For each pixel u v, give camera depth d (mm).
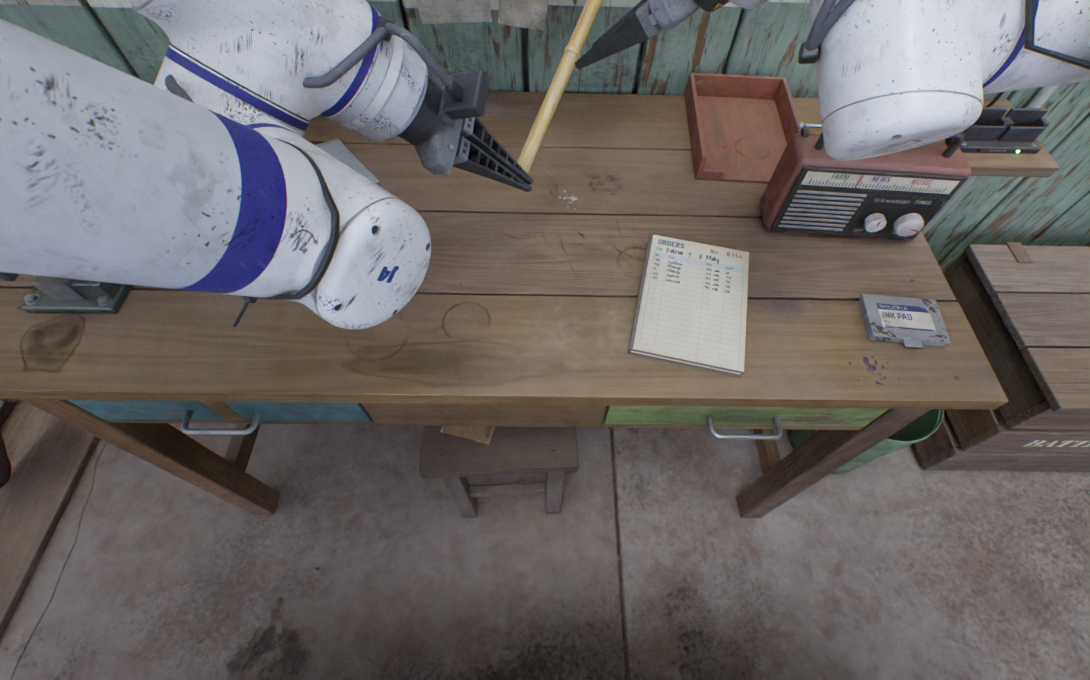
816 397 641
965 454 1247
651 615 1186
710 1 470
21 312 682
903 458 1399
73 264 215
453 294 719
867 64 353
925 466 1347
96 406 736
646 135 904
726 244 773
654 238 759
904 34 338
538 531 1278
